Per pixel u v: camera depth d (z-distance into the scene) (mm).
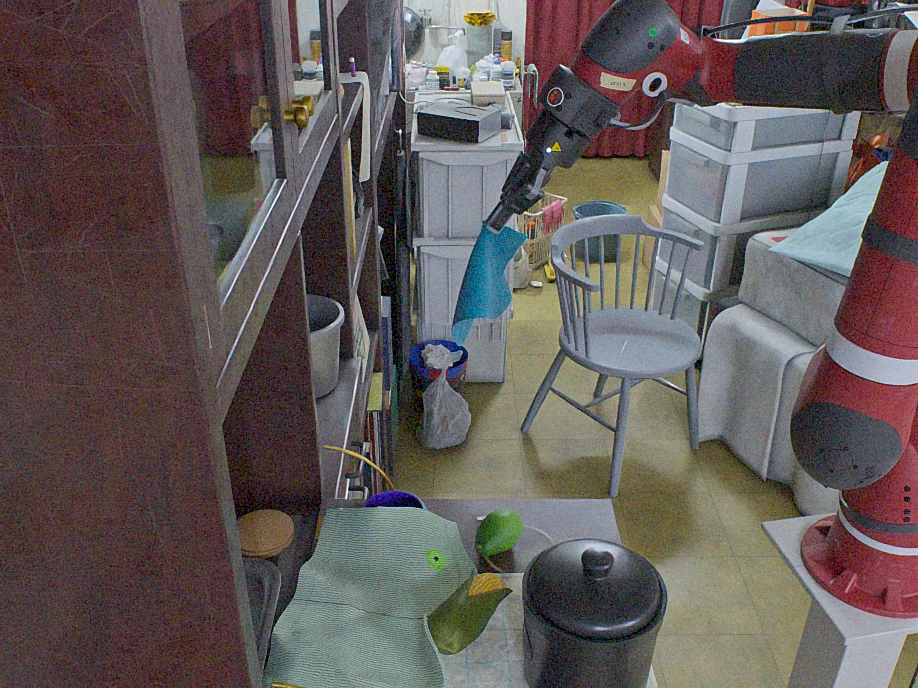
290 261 1194
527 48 5569
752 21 1111
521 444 3113
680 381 3485
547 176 1126
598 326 2953
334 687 1061
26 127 610
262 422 1321
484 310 1201
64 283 668
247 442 1338
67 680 883
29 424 731
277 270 1031
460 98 3369
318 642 1114
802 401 1012
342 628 1144
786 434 2815
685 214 3396
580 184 5524
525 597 1001
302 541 1328
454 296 3137
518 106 4206
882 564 1197
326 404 1656
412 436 3153
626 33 1041
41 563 806
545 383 3036
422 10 4390
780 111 3095
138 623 843
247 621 870
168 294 673
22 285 669
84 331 688
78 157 621
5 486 763
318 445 1351
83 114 606
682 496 2864
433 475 2958
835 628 1182
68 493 766
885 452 964
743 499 2851
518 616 1168
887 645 1298
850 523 1219
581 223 2920
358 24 2066
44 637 853
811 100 1047
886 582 1204
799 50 1038
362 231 2138
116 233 649
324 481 1455
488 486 2908
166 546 796
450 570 1231
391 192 3074
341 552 1260
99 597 826
